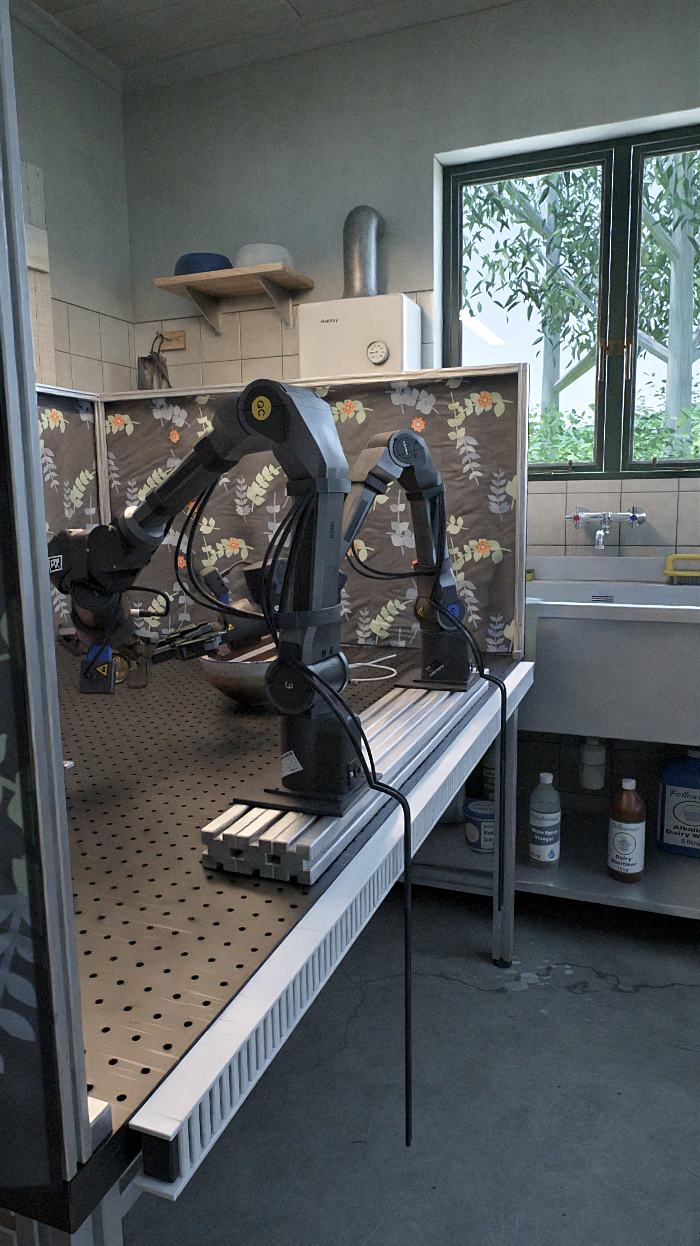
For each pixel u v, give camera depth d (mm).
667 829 2153
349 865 812
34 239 2198
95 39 2448
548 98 2225
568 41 2185
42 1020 414
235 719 1346
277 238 2573
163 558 2165
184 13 2324
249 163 2570
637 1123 1437
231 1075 542
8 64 363
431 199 2379
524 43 2226
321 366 2379
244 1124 1450
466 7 2255
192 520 2108
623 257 2303
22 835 400
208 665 1393
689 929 2075
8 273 368
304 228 2535
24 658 390
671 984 1843
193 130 2624
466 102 2304
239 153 2578
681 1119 1445
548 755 2495
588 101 2189
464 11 2261
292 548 817
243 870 788
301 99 2478
